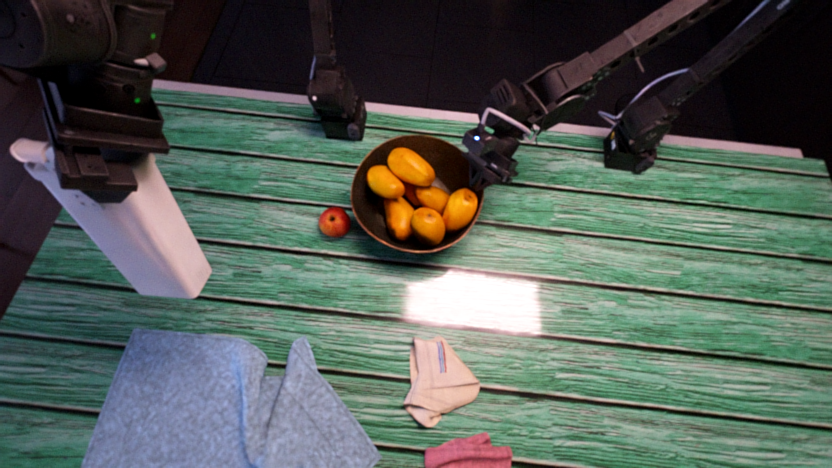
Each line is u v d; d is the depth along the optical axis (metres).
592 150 0.914
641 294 0.777
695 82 0.656
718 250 0.822
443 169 0.824
